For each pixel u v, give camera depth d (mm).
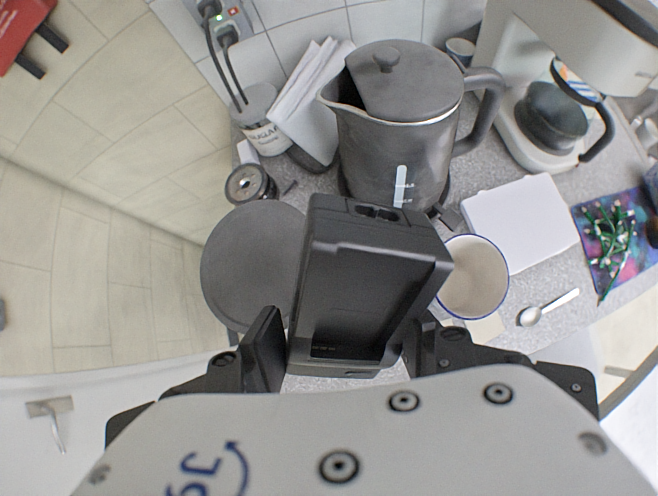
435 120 181
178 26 282
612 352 869
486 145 378
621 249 265
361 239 71
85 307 533
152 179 653
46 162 403
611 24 86
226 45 275
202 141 581
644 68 95
